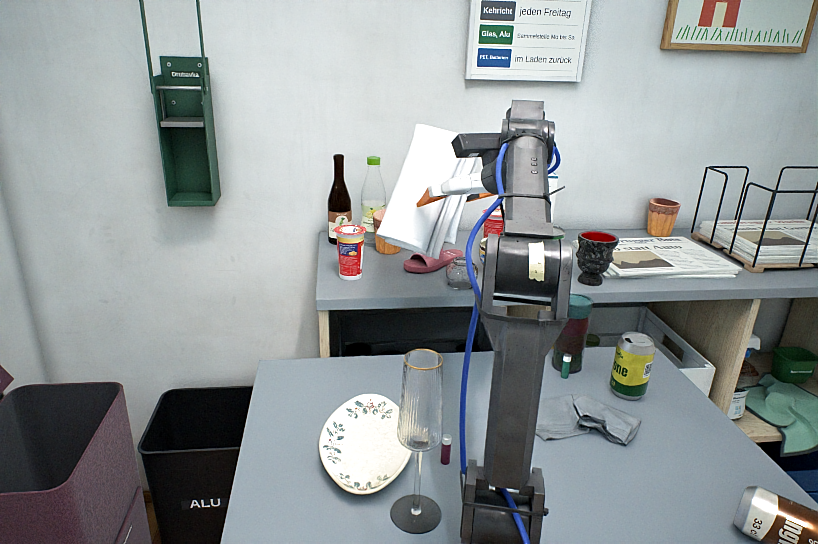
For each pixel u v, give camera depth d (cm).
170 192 141.9
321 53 140.4
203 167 147.0
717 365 145.6
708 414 104.0
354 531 77.4
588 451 93.7
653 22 147.0
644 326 174.4
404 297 120.4
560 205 163.2
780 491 86.7
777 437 150.8
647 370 104.5
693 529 79.4
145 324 162.0
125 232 151.4
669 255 143.2
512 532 61.1
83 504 103.3
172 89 132.2
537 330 54.3
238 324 165.4
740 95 157.2
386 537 76.6
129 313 160.2
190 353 167.1
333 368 114.4
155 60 136.6
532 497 61.4
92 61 135.1
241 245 156.5
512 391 56.2
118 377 167.3
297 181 151.7
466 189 91.6
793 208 172.6
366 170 152.8
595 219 166.2
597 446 95.0
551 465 90.4
